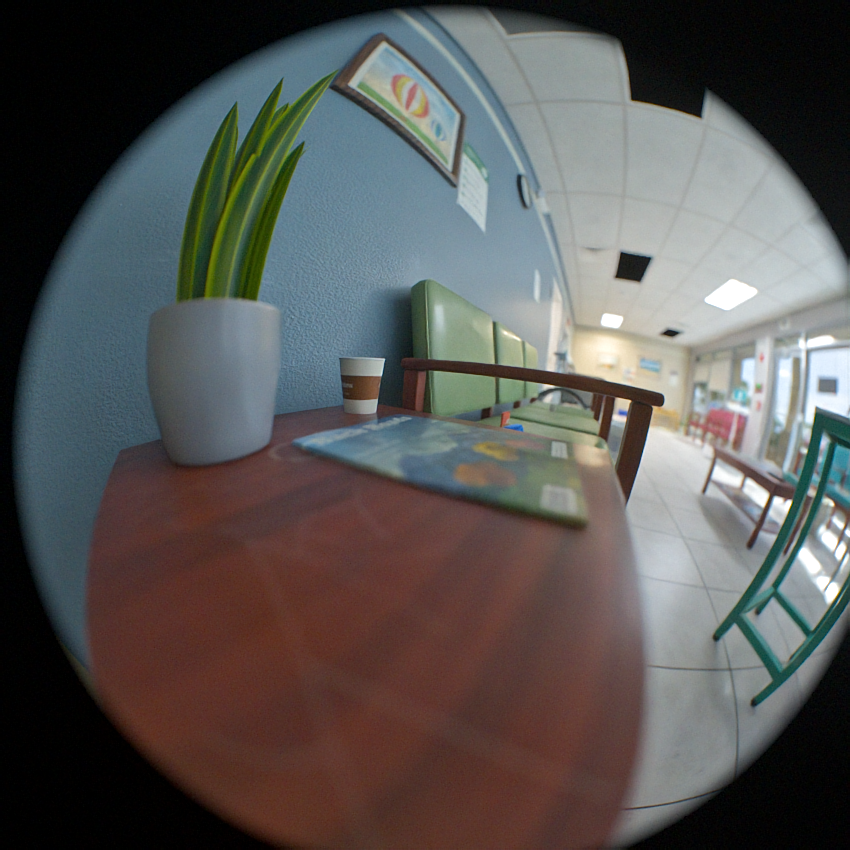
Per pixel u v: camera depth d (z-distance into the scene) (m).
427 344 0.634
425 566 0.105
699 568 0.723
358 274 0.507
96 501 0.119
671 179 0.801
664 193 1.019
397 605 0.082
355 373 0.380
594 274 3.426
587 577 0.099
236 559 0.083
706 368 4.582
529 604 0.086
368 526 0.128
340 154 0.304
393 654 0.062
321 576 0.089
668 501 1.390
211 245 0.122
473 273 0.977
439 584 0.095
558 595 0.090
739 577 0.583
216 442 0.156
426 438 0.286
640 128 0.459
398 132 0.369
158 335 0.099
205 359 0.128
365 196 0.423
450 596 0.089
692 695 0.241
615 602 0.083
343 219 0.408
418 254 0.658
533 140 1.006
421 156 0.491
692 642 0.406
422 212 0.605
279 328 0.198
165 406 0.120
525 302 1.770
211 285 0.136
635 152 0.730
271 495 0.140
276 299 0.362
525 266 1.623
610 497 0.183
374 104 0.243
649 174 0.893
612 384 0.409
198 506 0.108
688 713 0.197
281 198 0.145
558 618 0.078
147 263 0.125
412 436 0.288
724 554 0.765
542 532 0.136
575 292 4.546
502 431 0.375
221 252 0.128
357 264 0.493
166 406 0.120
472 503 0.163
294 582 0.082
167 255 0.151
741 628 0.288
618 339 6.759
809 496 0.432
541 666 0.059
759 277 1.115
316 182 0.307
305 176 0.279
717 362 3.957
